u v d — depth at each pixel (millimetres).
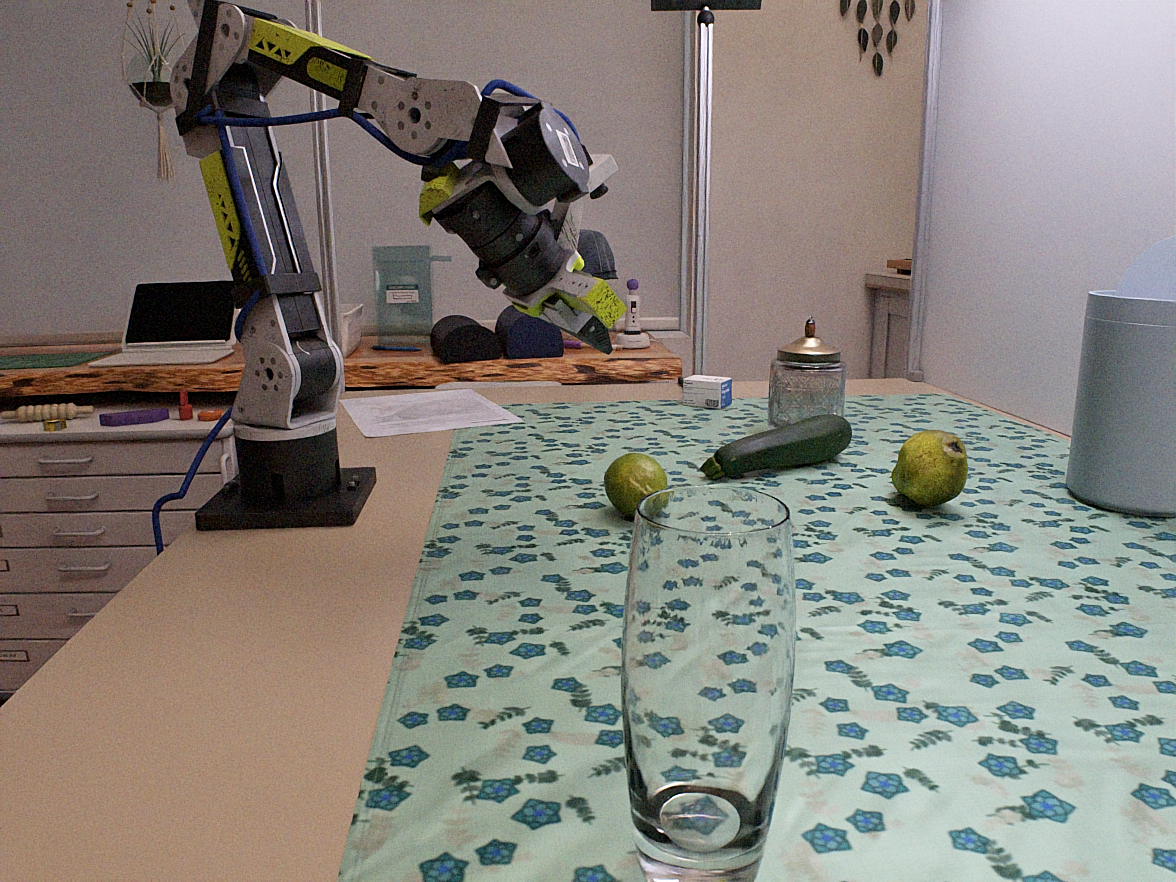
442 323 1863
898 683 468
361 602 582
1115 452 737
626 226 2102
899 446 994
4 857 328
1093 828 344
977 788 375
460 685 472
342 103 621
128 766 394
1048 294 1074
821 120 1990
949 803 365
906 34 1952
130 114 1935
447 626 544
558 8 1956
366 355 1825
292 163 1998
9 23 1854
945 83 1304
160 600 582
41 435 1516
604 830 354
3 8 1844
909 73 1976
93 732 421
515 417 1161
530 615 560
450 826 356
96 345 2090
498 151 582
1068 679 466
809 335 1016
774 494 815
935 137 1345
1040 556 649
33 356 1891
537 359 1743
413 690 467
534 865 333
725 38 1925
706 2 1230
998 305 1192
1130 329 708
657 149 2060
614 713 444
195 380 1669
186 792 376
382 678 481
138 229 2005
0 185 1948
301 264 745
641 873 329
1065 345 1043
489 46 1966
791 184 2024
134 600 581
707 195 1305
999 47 1147
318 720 437
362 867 331
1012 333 1160
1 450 1533
